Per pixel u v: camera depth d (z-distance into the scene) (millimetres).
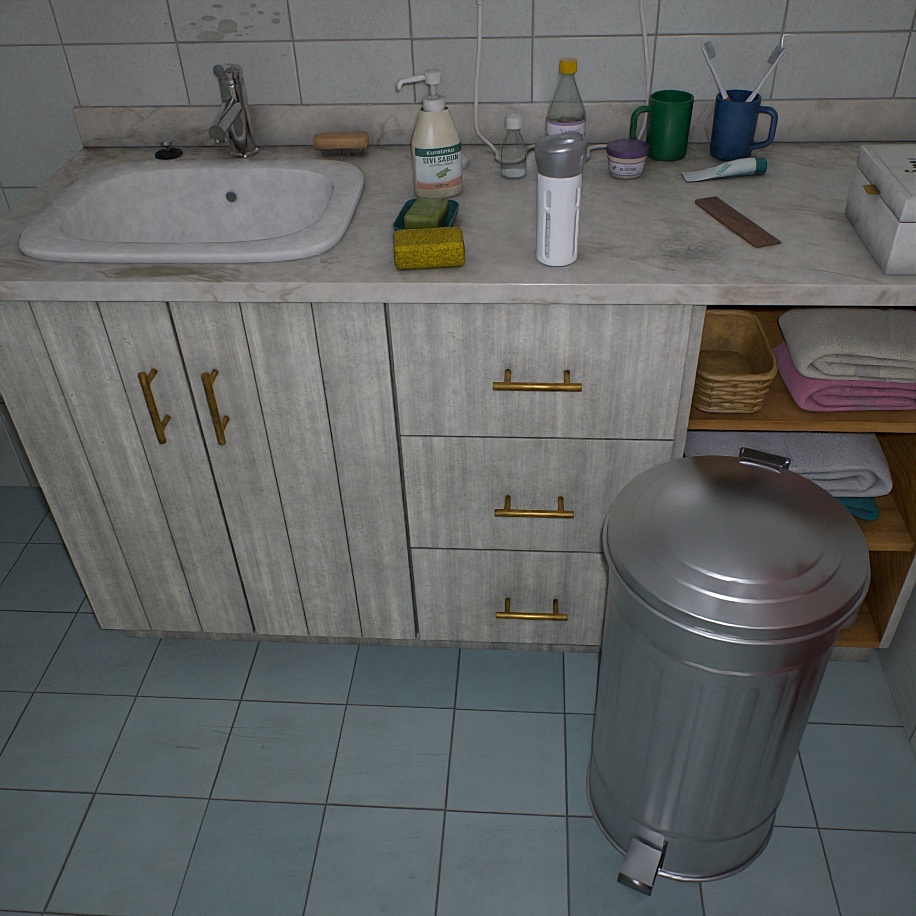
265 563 1560
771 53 1469
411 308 1224
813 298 1146
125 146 1627
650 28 1458
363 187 1429
